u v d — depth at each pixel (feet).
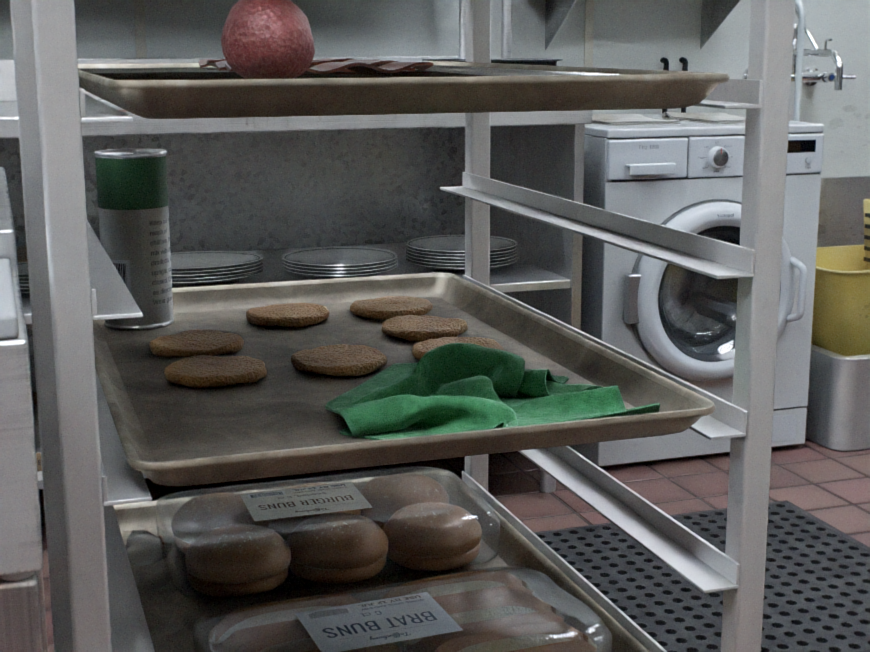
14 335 2.553
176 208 11.112
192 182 11.111
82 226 2.798
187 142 11.032
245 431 3.483
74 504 2.911
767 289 3.365
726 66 12.535
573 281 9.924
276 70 3.203
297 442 3.386
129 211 4.613
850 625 7.965
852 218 13.271
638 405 3.705
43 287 4.827
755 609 3.553
